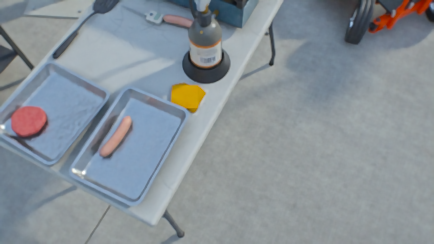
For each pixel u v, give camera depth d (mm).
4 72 2007
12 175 1743
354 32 1932
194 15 1080
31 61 2040
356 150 1806
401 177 1745
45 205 1679
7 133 1027
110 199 952
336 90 1962
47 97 1086
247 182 1731
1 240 1610
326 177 1743
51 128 1041
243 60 1152
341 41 2111
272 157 1788
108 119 1018
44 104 1076
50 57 1155
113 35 1195
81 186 970
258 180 1736
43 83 1105
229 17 1160
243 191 1711
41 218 1653
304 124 1870
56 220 1649
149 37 1192
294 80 1990
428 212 1671
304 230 1633
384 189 1718
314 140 1830
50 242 1607
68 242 1607
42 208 1673
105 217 1656
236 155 1792
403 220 1654
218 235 1622
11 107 1045
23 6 2223
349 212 1669
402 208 1678
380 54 2071
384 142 1826
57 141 1023
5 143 1023
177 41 1185
